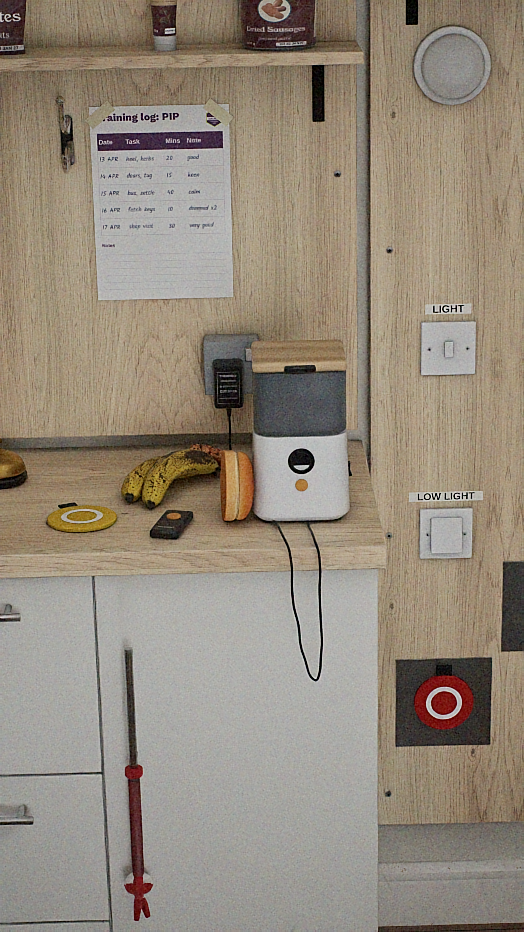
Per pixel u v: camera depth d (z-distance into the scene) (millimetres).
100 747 2693
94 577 2609
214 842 2744
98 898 2769
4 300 2900
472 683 3120
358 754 2703
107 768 2702
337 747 2699
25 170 2837
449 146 2839
